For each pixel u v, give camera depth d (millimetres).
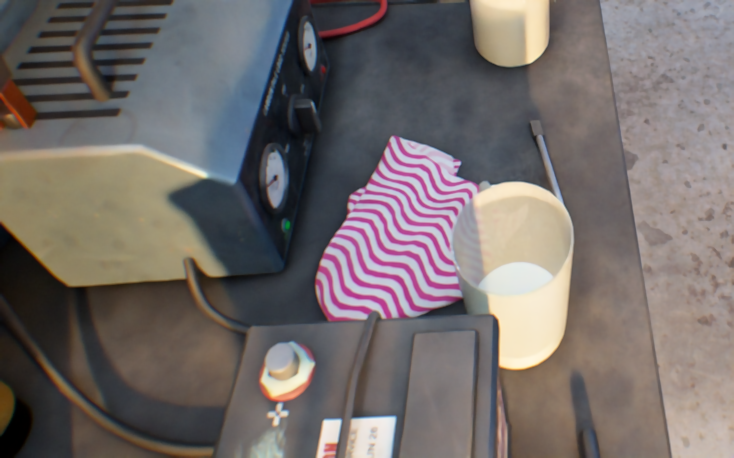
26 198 570
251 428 407
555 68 913
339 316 654
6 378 622
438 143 821
